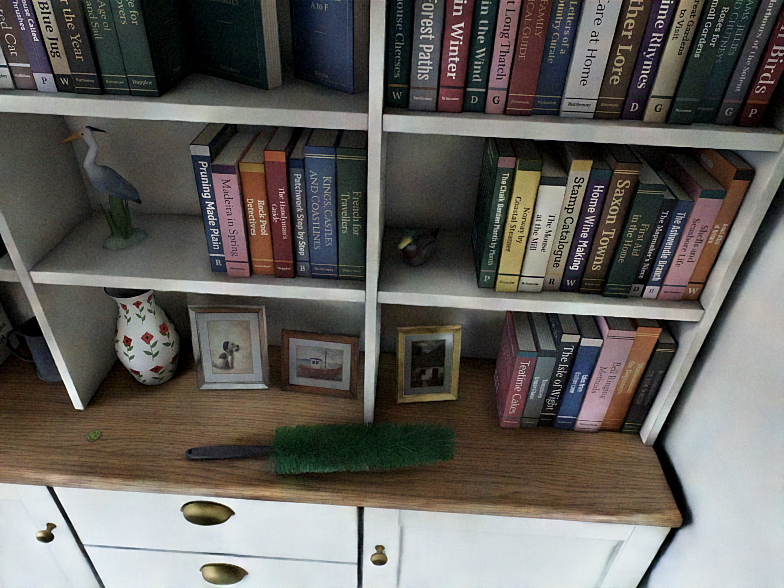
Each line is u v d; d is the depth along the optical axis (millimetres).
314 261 913
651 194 808
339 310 1219
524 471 1029
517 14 682
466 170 1014
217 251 915
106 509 1059
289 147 828
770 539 778
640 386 1034
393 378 1214
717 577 896
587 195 823
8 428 1068
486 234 867
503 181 814
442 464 1035
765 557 786
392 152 1001
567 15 686
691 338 936
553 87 736
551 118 748
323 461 988
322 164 813
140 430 1075
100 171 915
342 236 883
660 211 830
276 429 1011
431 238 989
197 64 862
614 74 721
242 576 1162
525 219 839
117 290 1084
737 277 889
